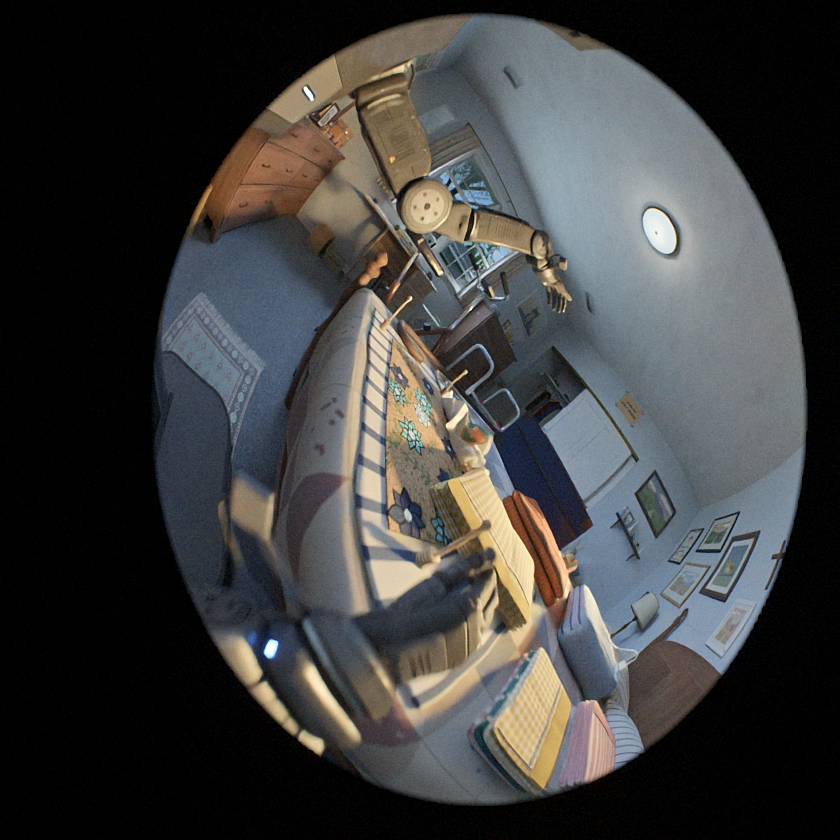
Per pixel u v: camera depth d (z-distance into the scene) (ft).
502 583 0.897
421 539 0.784
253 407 1.320
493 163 4.849
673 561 3.532
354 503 0.588
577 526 2.433
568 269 8.253
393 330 1.864
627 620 3.224
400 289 6.149
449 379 2.903
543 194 5.703
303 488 0.496
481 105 2.649
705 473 3.633
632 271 4.432
